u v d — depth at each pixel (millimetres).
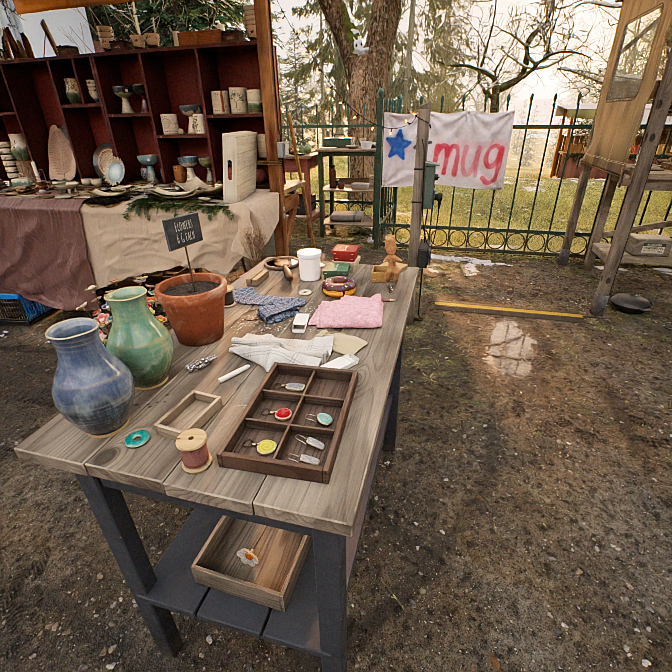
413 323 2651
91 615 1109
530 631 1057
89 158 2835
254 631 813
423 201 2248
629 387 1993
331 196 4752
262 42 2023
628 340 2405
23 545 1298
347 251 1272
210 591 884
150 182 2660
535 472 1532
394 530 1328
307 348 869
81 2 2938
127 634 1067
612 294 2859
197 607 857
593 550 1251
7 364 2285
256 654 1023
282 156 2264
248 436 634
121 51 2325
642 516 1353
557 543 1275
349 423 664
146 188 2463
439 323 2644
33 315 2733
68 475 1556
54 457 607
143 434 640
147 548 1285
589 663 990
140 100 2643
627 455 1597
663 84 2070
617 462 1566
